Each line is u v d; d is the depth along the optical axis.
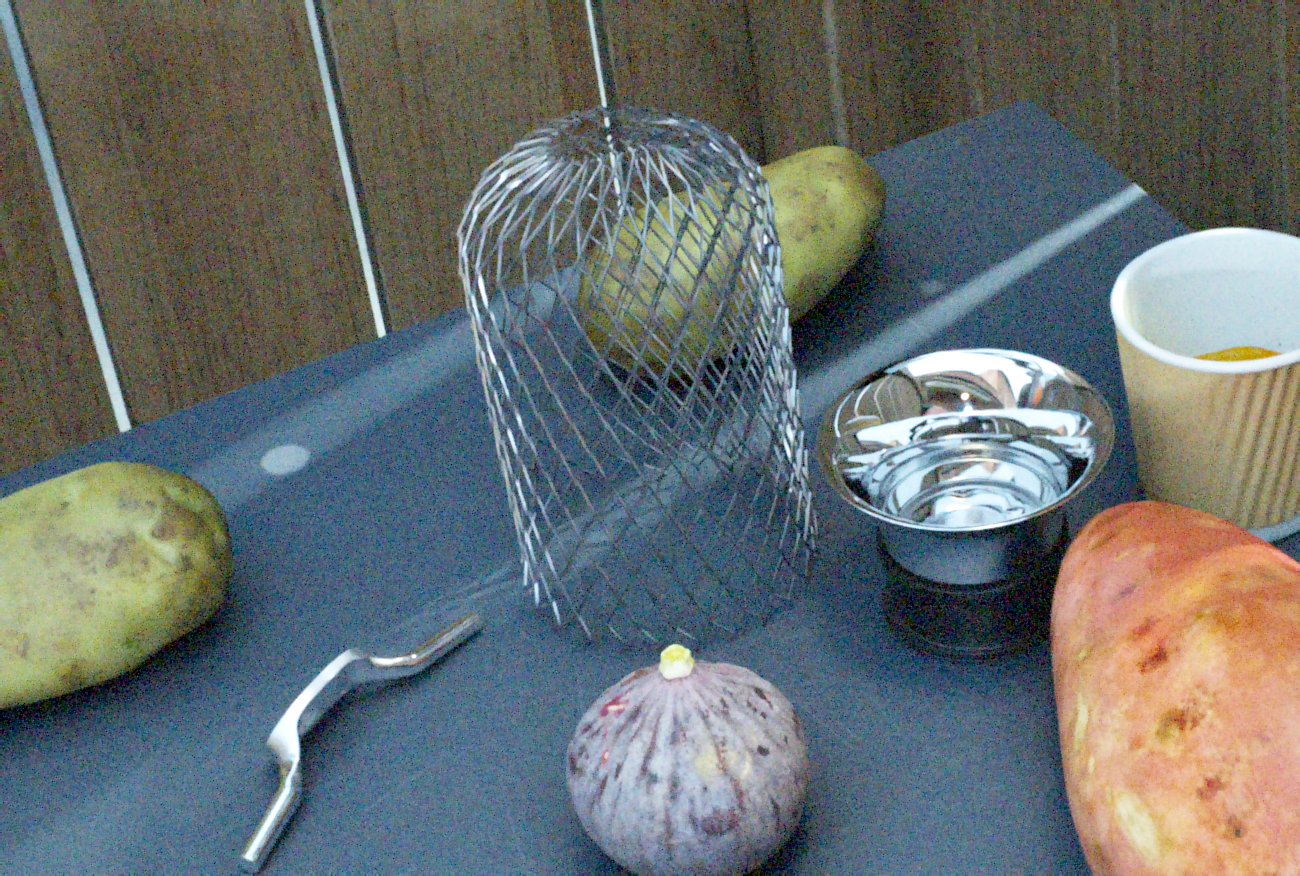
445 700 0.808
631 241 0.884
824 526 0.846
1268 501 0.806
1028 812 0.750
